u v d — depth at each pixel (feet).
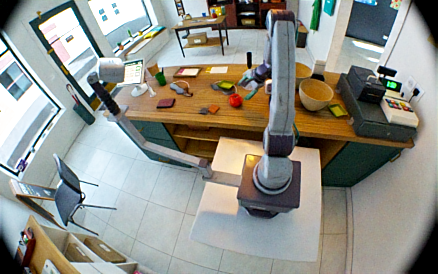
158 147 1.696
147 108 3.199
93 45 7.820
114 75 1.026
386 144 1.880
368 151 2.336
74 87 7.241
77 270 1.468
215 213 2.096
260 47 10.356
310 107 2.315
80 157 6.783
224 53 10.398
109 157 6.451
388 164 2.343
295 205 1.367
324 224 3.654
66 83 6.617
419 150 1.490
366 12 8.286
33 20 3.637
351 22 9.750
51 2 4.113
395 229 1.643
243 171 1.686
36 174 5.176
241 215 2.024
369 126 1.795
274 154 1.280
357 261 2.372
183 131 3.778
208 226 1.996
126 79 3.302
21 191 2.897
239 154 2.605
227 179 1.663
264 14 12.276
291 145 1.190
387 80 1.819
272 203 1.431
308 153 2.389
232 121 2.612
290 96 1.052
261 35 11.826
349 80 2.250
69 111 7.163
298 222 1.811
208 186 2.358
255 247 1.730
